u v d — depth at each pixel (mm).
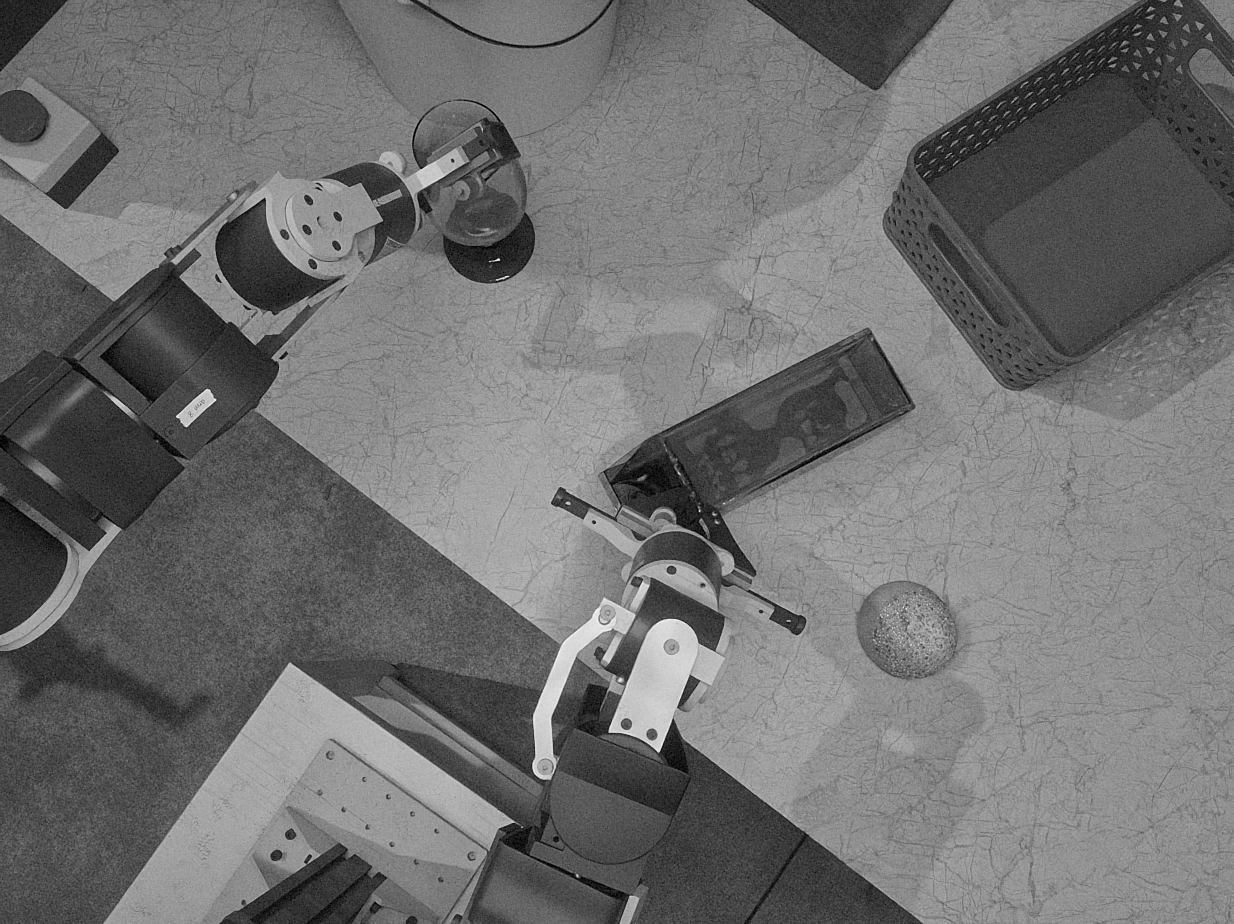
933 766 814
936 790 810
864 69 921
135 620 1584
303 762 1090
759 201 904
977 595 839
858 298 887
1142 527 850
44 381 496
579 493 854
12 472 495
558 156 911
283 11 938
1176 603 838
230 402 538
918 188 790
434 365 875
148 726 1554
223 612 1587
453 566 1601
